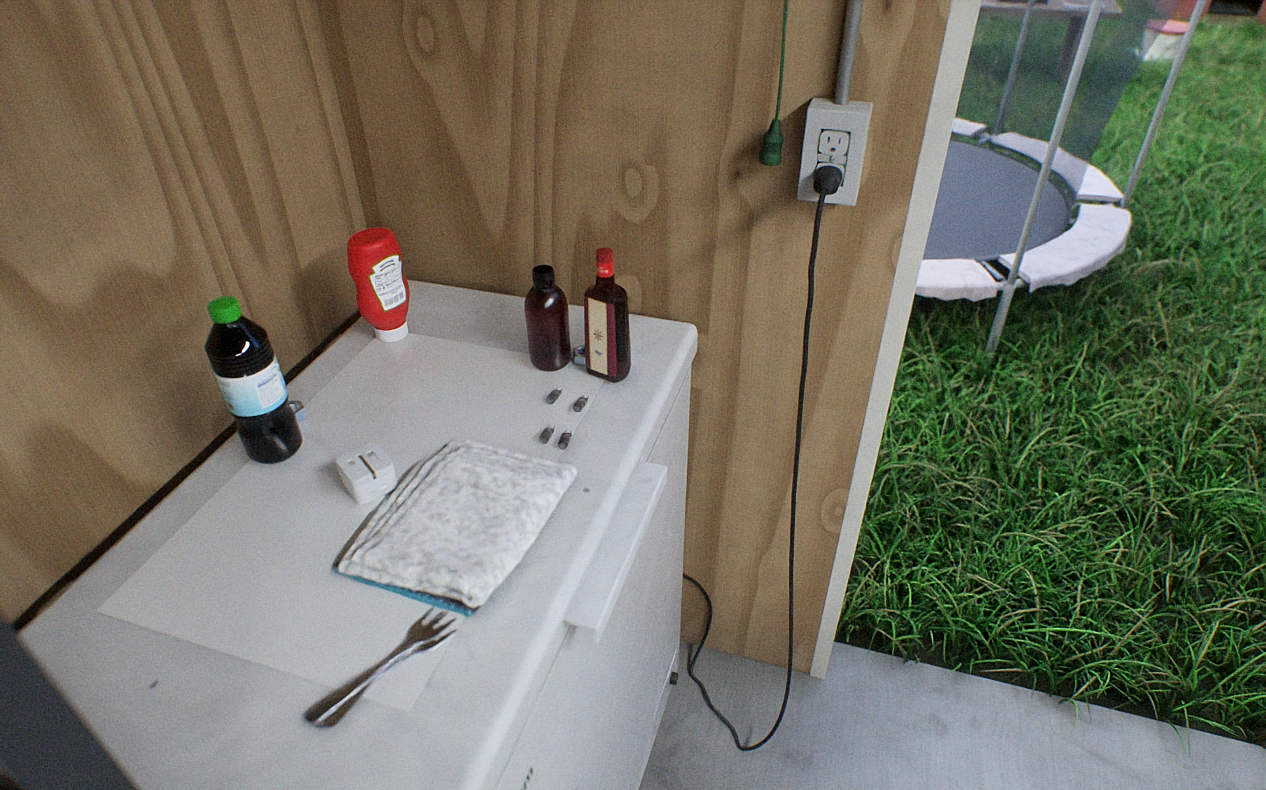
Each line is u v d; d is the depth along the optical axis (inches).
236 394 34.12
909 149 39.07
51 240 32.44
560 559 32.22
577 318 46.36
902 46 36.51
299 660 28.68
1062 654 62.49
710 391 51.63
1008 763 59.41
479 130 45.81
